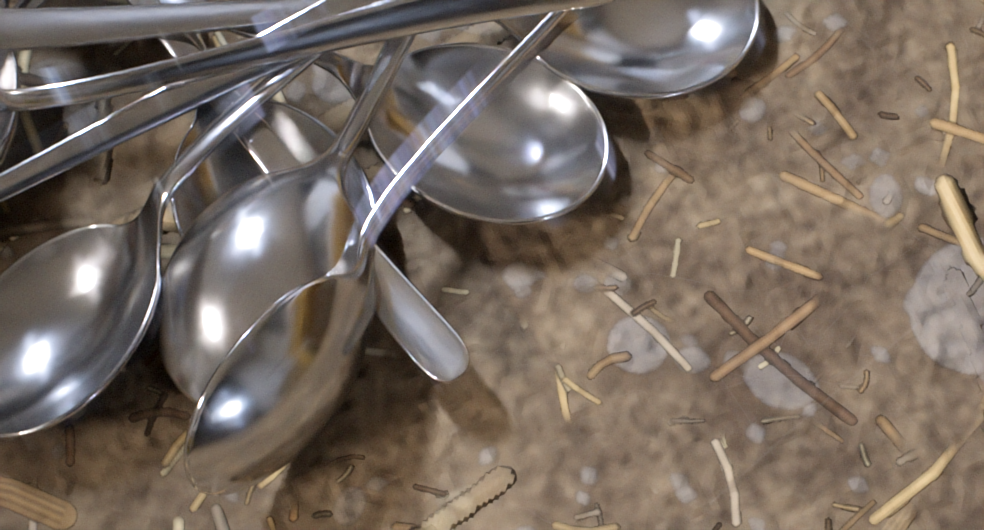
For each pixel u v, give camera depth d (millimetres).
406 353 493
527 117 519
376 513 497
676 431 503
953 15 531
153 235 495
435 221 515
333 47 490
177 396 503
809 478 500
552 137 517
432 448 501
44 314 506
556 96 517
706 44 524
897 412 505
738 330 509
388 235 514
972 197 519
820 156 521
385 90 507
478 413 503
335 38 489
